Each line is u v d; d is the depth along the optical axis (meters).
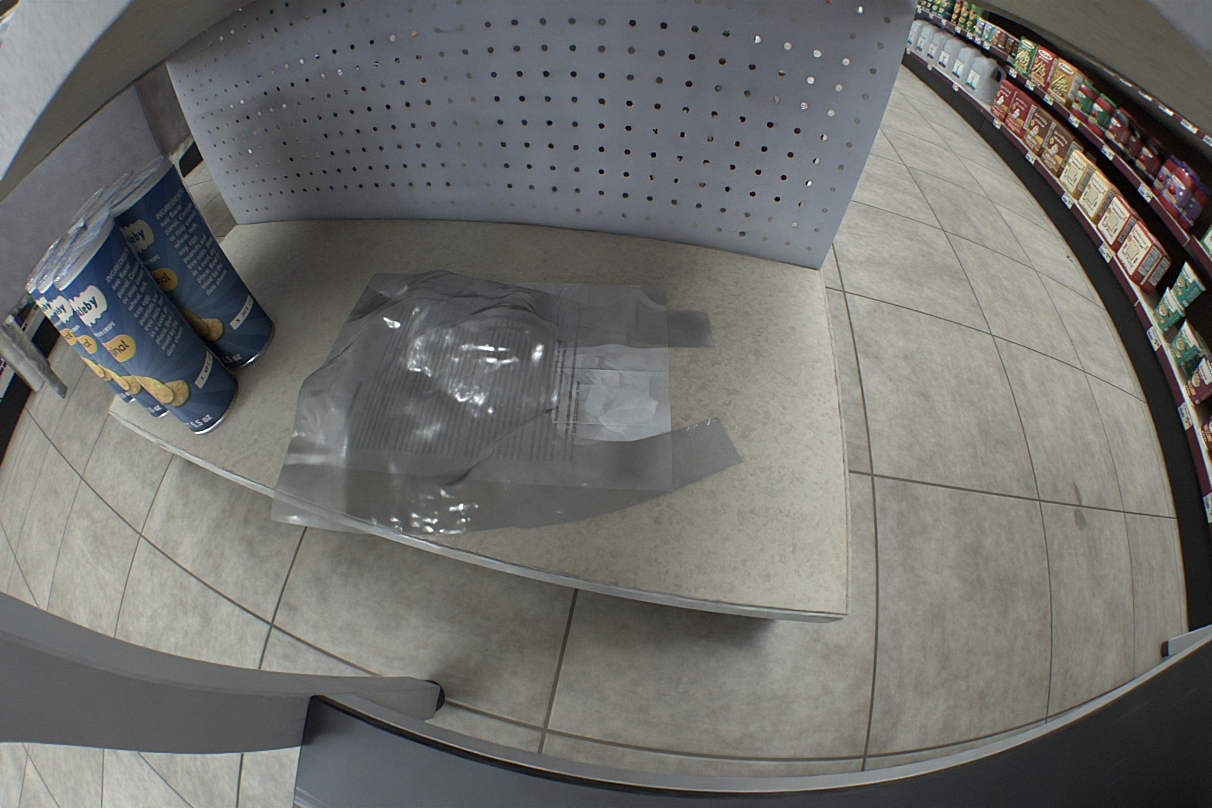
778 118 0.324
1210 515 0.256
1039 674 0.317
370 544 0.426
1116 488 0.439
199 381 0.303
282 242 0.490
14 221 0.201
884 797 0.135
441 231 0.480
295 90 0.342
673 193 0.416
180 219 0.242
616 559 0.291
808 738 0.328
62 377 0.556
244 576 0.394
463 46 0.309
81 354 0.261
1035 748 0.126
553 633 0.388
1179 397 0.402
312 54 0.305
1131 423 0.511
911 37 1.663
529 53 0.312
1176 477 0.402
